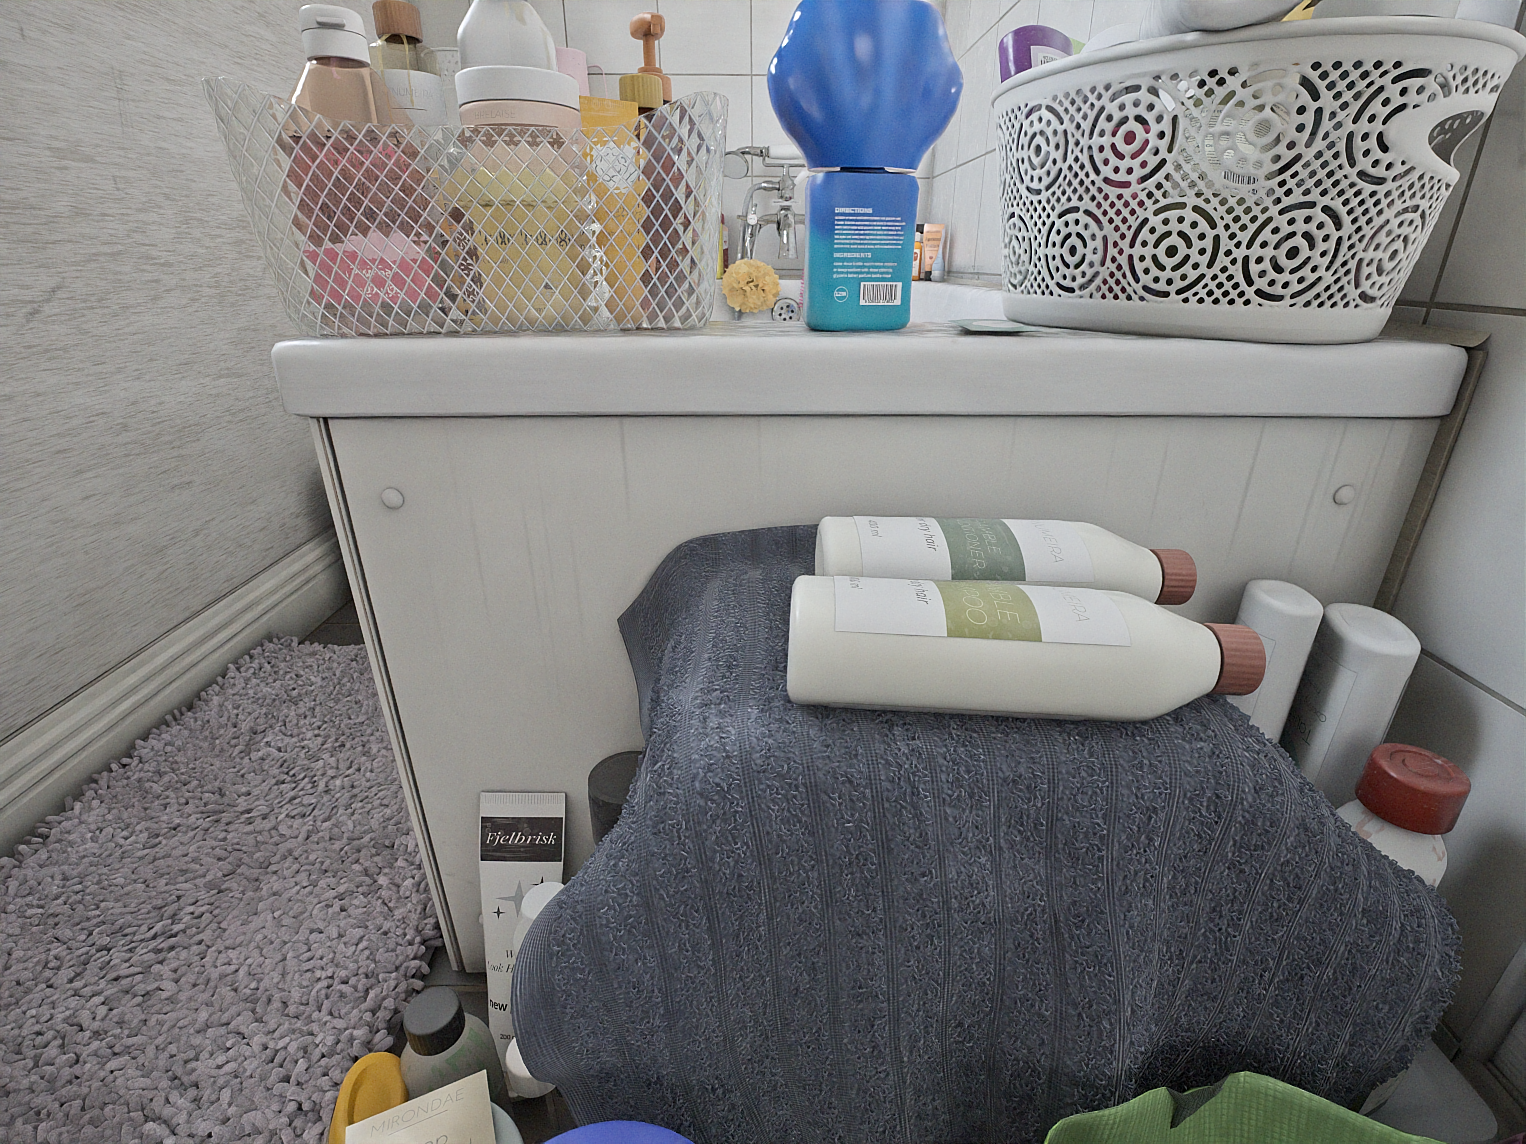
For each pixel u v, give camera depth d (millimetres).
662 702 321
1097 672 264
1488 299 403
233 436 1008
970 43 1371
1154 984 284
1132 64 374
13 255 694
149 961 588
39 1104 481
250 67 1034
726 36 1561
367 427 414
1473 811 414
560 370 395
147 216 857
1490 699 404
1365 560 467
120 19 811
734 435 422
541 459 425
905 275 427
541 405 402
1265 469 439
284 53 1111
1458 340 416
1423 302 445
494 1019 499
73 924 616
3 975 568
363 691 962
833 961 279
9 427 692
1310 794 277
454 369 393
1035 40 470
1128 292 424
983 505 444
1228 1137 275
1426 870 377
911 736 274
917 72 383
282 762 828
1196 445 432
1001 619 270
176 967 585
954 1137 312
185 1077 502
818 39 373
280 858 700
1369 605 480
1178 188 385
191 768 810
